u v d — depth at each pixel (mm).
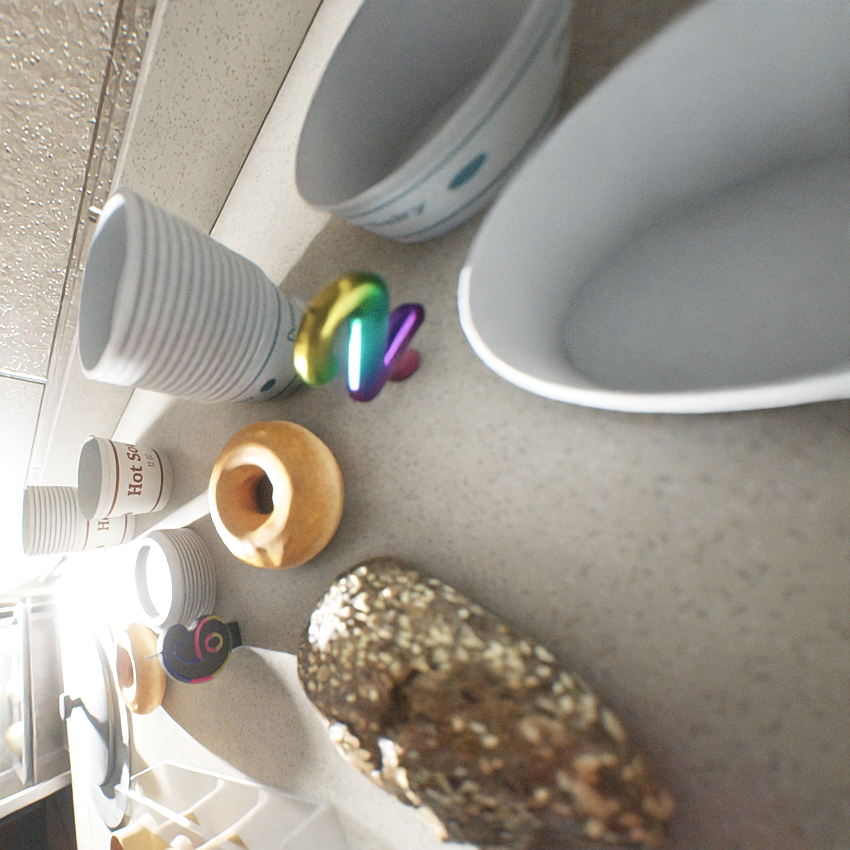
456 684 112
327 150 149
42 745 1184
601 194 89
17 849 4749
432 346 148
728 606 88
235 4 196
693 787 91
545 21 86
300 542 173
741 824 85
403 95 142
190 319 141
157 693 330
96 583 580
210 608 282
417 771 118
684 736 93
